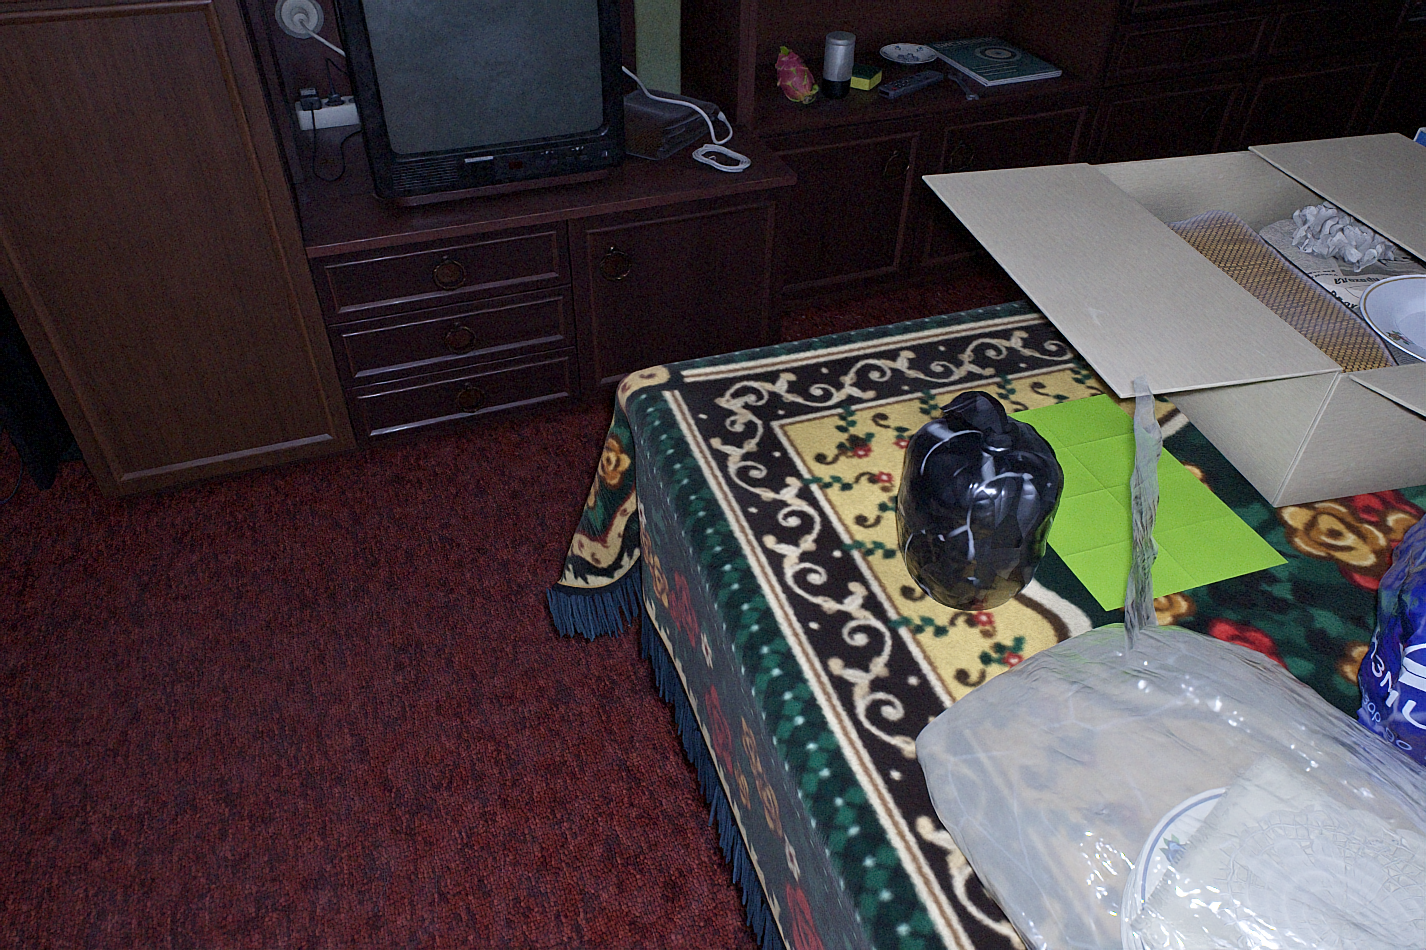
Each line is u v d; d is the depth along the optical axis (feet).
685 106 6.824
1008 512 2.268
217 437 6.204
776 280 6.978
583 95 5.903
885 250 8.103
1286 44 8.287
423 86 5.553
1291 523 2.773
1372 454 2.760
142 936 4.352
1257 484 2.867
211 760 5.008
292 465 6.720
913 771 2.156
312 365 6.115
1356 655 2.424
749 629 2.420
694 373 3.211
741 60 6.781
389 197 5.833
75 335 5.540
